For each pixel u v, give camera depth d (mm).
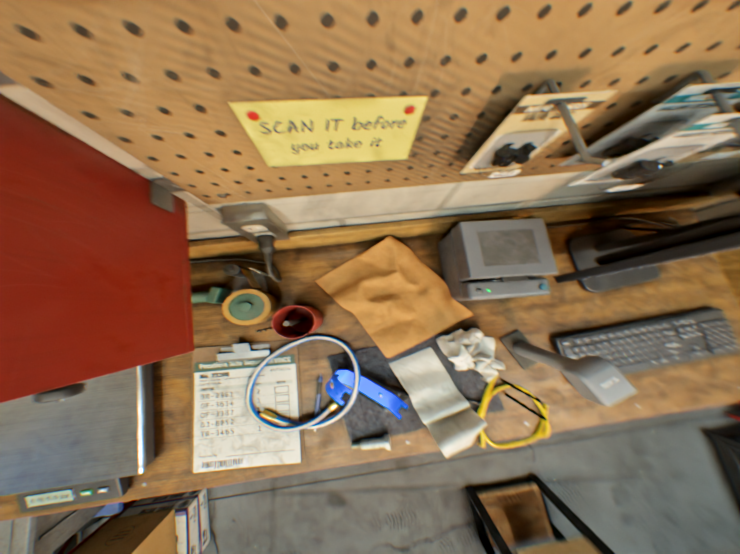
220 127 193
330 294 552
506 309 575
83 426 447
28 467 430
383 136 225
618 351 546
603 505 1287
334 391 417
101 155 226
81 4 113
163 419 498
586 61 173
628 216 630
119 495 449
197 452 485
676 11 147
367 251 564
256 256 577
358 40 142
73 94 153
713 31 162
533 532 1179
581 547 915
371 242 596
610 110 228
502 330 565
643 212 638
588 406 538
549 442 1339
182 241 313
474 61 163
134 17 120
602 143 244
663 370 561
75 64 137
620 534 1262
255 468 487
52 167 185
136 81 150
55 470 431
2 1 109
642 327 556
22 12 113
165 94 161
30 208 168
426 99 189
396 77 168
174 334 270
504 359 551
